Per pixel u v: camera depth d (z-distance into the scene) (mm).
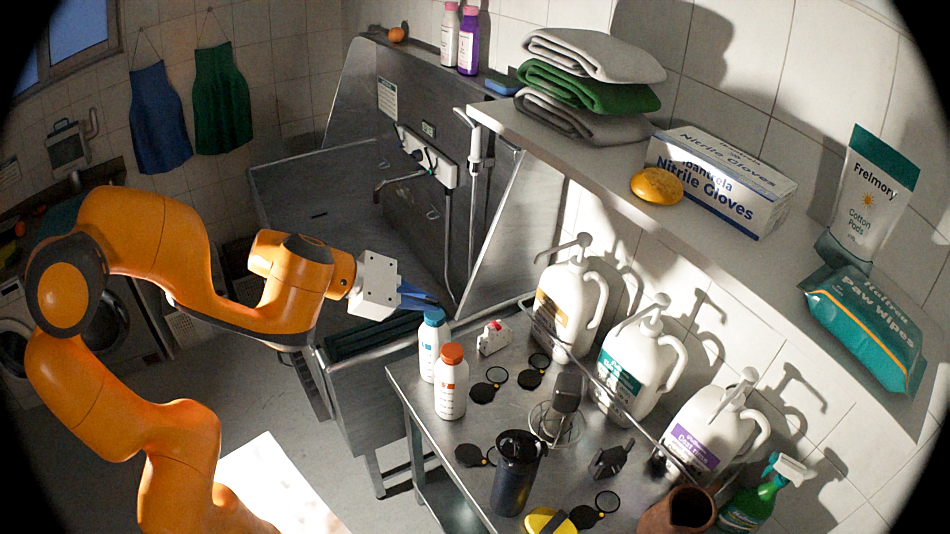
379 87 1977
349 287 809
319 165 2084
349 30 2181
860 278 413
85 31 1475
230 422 1883
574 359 1069
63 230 1504
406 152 1931
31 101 1356
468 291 1198
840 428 632
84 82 1571
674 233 551
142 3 1554
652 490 889
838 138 539
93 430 382
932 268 426
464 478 914
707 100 741
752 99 660
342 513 1616
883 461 531
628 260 1055
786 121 617
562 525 805
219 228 2539
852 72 473
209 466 541
